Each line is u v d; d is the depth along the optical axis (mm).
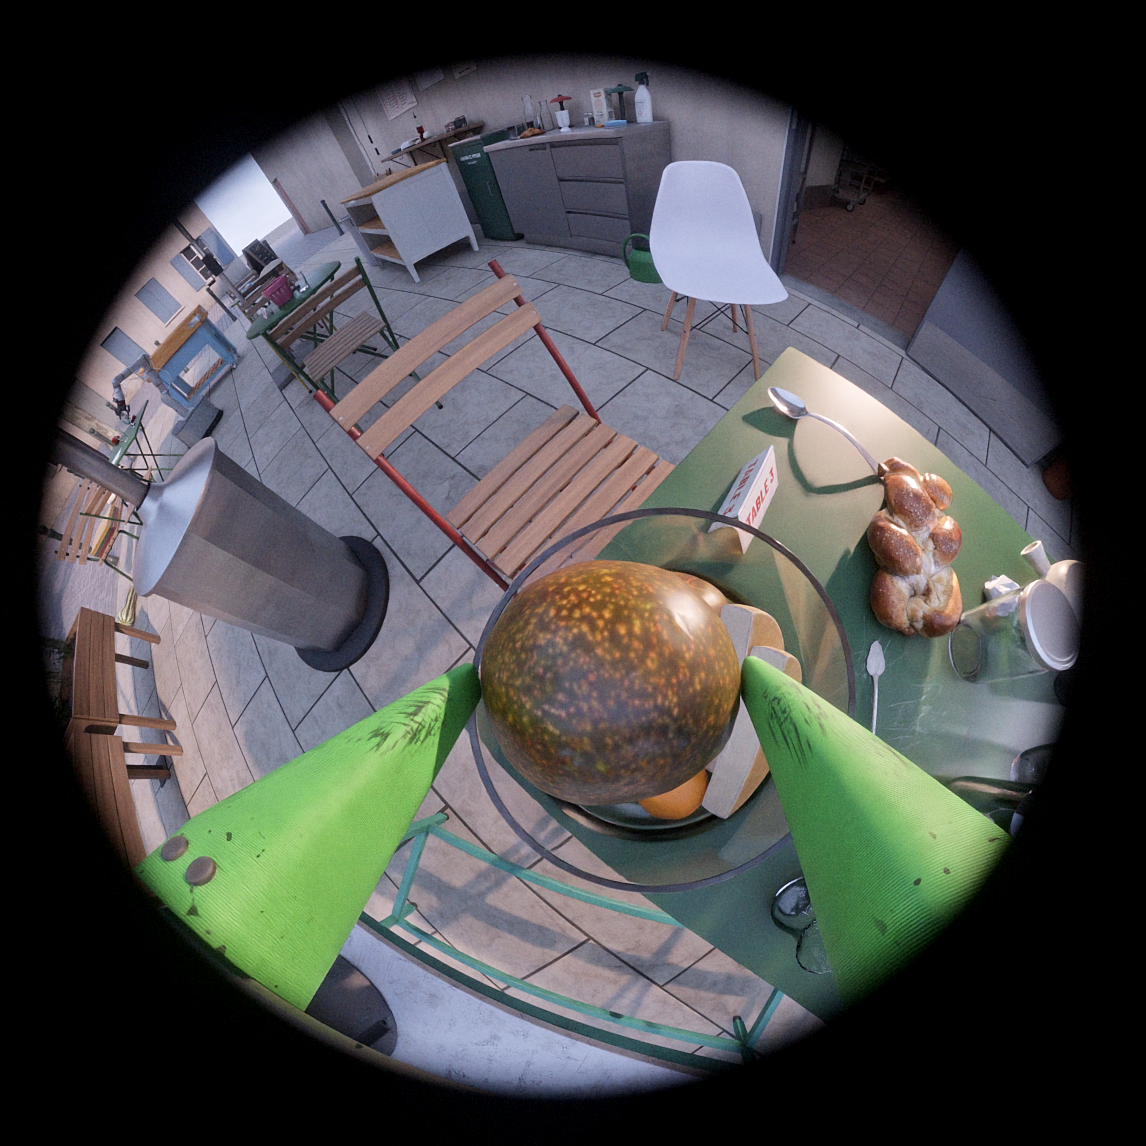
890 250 1632
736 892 251
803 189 1321
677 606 87
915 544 263
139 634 1423
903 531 274
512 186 1622
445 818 945
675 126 1021
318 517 1503
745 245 955
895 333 1287
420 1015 282
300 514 1035
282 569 858
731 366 1351
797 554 357
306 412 1886
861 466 372
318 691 1204
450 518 757
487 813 963
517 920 816
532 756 80
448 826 964
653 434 1291
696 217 932
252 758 1159
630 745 73
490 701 91
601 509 697
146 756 1311
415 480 1435
